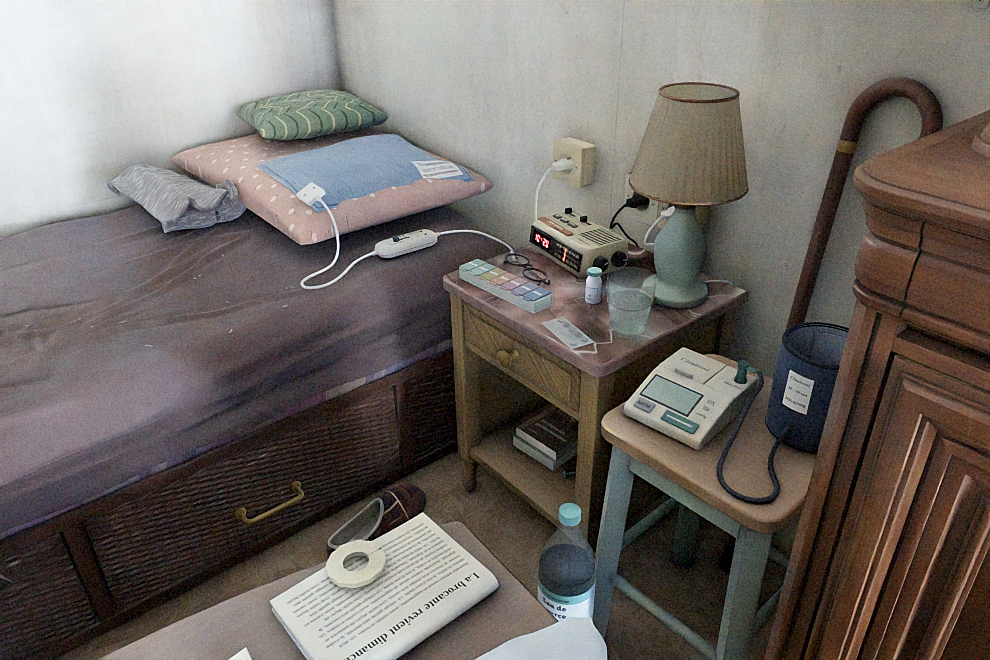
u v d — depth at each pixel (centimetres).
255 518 135.7
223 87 197.9
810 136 112.9
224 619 80.5
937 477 62.5
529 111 159.6
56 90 174.2
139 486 122.2
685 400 103.2
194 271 151.2
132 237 165.7
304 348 134.6
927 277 56.9
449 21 170.5
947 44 94.9
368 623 77.3
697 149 107.5
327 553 137.7
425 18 177.1
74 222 174.1
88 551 120.8
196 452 126.5
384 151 172.7
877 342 62.8
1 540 111.6
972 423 57.9
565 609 112.9
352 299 140.7
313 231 147.6
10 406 112.5
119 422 117.0
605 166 147.7
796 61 110.8
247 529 140.4
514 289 124.1
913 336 61.3
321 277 146.4
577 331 117.0
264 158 174.0
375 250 151.6
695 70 124.7
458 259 155.1
